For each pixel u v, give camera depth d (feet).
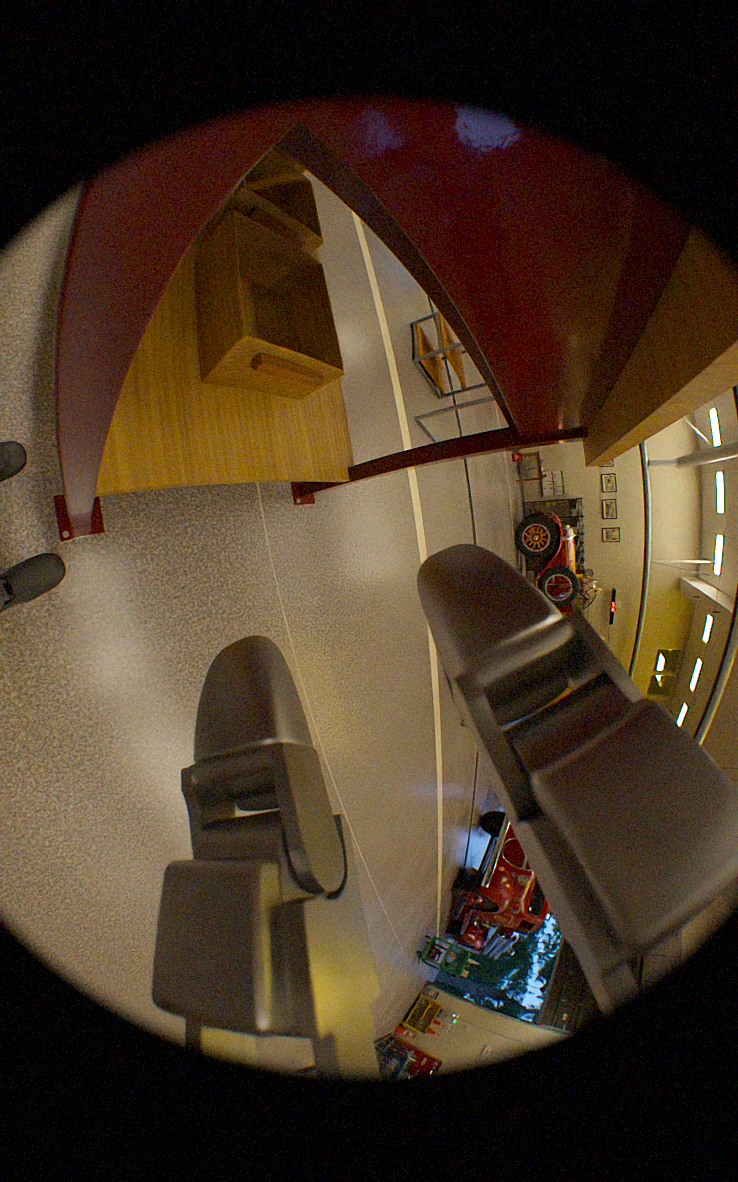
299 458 2.005
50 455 1.105
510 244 0.229
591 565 26.162
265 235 1.013
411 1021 10.260
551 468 26.013
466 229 0.213
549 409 1.010
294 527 2.903
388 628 4.469
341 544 3.527
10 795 0.758
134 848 1.347
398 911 5.518
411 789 5.464
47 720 1.090
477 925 13.417
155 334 1.025
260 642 0.210
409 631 5.075
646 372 0.428
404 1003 8.973
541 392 0.830
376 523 4.172
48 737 1.072
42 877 0.704
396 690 4.724
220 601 2.238
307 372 1.480
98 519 1.416
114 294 0.185
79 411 0.387
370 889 4.195
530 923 9.670
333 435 2.306
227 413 1.491
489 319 0.438
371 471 2.342
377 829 4.335
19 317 0.640
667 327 0.264
